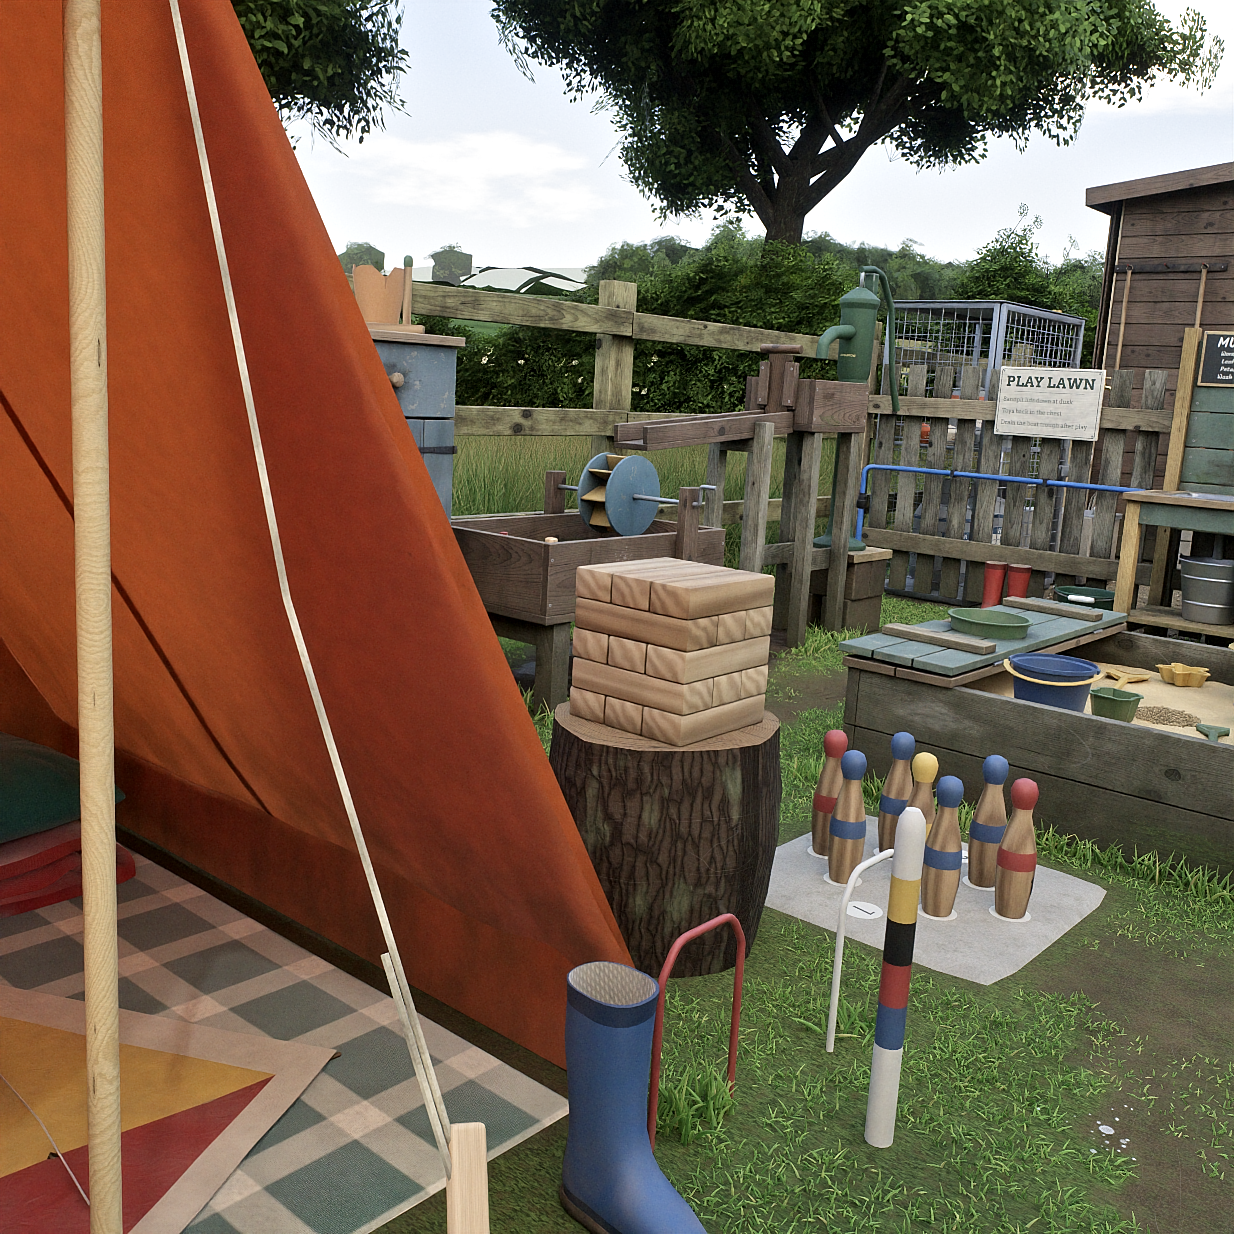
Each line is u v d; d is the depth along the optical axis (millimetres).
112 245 1099
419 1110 1381
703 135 18149
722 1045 1557
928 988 1741
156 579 1500
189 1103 1357
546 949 1479
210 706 1672
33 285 1238
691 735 1694
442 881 1552
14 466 1579
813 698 3396
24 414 1448
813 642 4067
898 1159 1348
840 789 2177
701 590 1657
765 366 3948
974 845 2092
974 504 5017
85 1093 1363
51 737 2282
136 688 1857
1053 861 2266
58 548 1665
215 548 1334
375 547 1140
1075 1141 1400
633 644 1715
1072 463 4615
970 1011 1687
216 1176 1235
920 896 2047
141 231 1053
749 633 1768
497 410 3769
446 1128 667
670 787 1666
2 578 1953
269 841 1861
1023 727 2390
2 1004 1536
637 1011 1148
